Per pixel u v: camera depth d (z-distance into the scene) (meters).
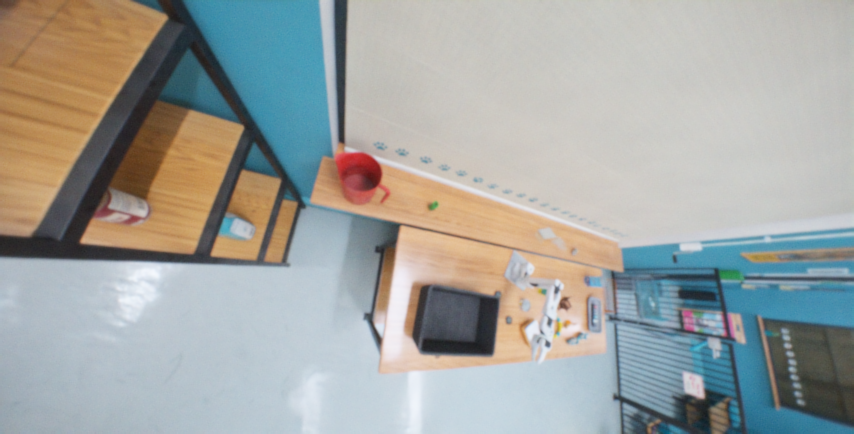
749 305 3.247
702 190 0.768
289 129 0.637
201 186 0.507
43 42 0.236
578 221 1.276
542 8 0.325
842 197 0.675
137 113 0.276
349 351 1.347
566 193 0.945
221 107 0.563
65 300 0.863
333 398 1.259
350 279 1.432
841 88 0.354
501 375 1.810
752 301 3.227
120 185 0.441
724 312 1.816
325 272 1.373
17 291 0.803
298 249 1.329
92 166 0.242
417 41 0.400
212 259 0.519
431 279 0.864
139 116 0.279
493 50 0.400
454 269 0.919
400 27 0.379
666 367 3.180
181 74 0.461
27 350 0.787
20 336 0.785
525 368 1.937
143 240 0.444
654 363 3.026
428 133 0.665
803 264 1.427
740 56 0.341
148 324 0.973
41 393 0.783
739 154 0.564
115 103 0.261
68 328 0.852
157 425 0.920
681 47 0.345
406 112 0.587
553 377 2.070
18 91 0.221
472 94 0.504
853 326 2.413
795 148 0.509
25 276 0.820
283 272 1.271
